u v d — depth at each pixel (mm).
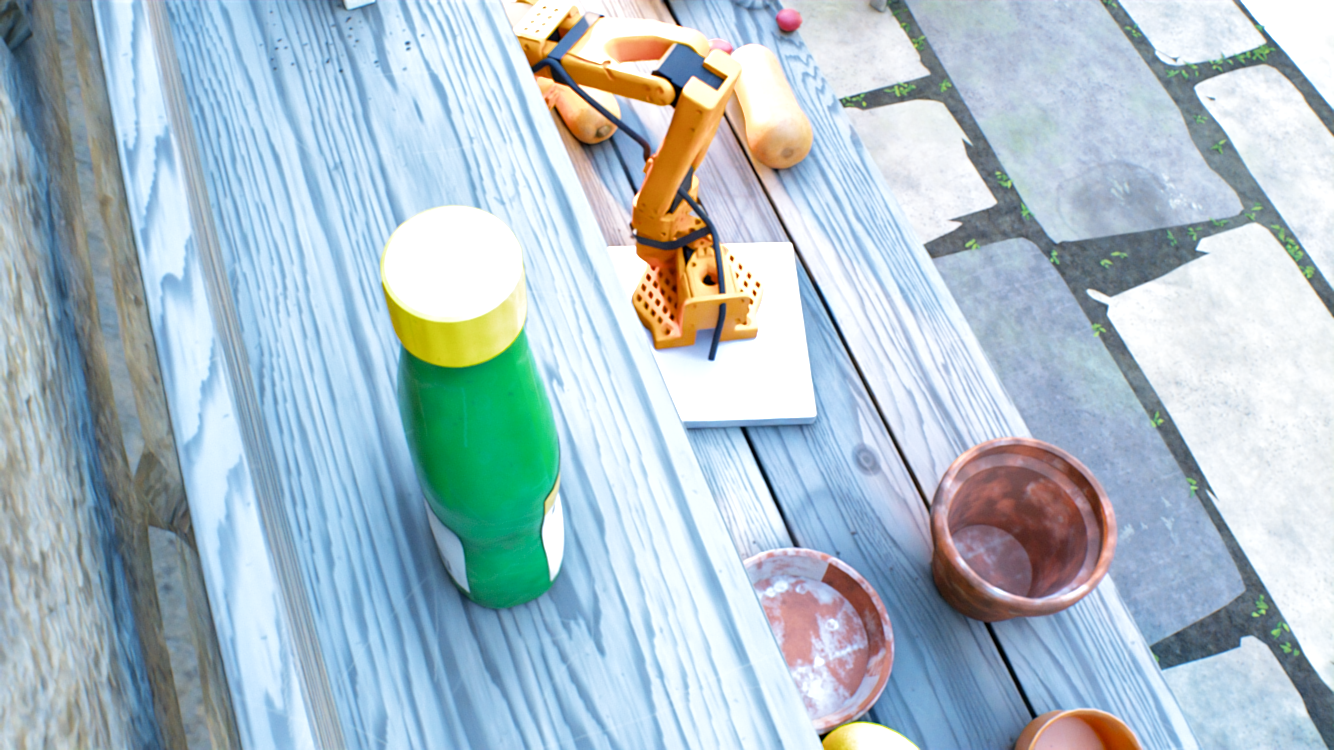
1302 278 2125
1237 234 2166
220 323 382
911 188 2185
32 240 378
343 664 471
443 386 359
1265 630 1803
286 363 534
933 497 869
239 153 589
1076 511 876
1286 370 2029
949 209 2165
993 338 2037
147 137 406
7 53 449
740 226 1085
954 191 2185
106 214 524
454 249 336
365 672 470
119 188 560
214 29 629
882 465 977
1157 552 1859
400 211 576
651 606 487
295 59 620
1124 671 900
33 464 301
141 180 397
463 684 469
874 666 880
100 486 375
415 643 476
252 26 630
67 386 369
